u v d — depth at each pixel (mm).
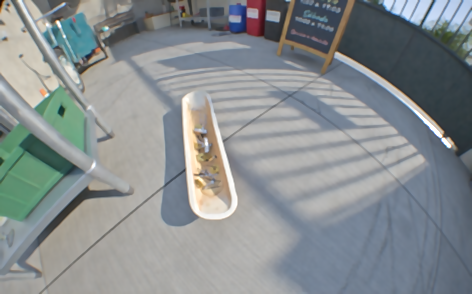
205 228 414
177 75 936
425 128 818
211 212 357
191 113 628
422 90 805
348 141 627
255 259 366
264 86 846
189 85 845
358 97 898
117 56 1550
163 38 1832
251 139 609
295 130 646
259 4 1234
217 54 1170
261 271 345
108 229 370
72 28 778
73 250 289
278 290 309
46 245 252
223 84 846
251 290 312
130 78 983
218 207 374
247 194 481
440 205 383
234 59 1093
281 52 1280
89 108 416
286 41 1058
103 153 550
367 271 304
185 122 555
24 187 138
